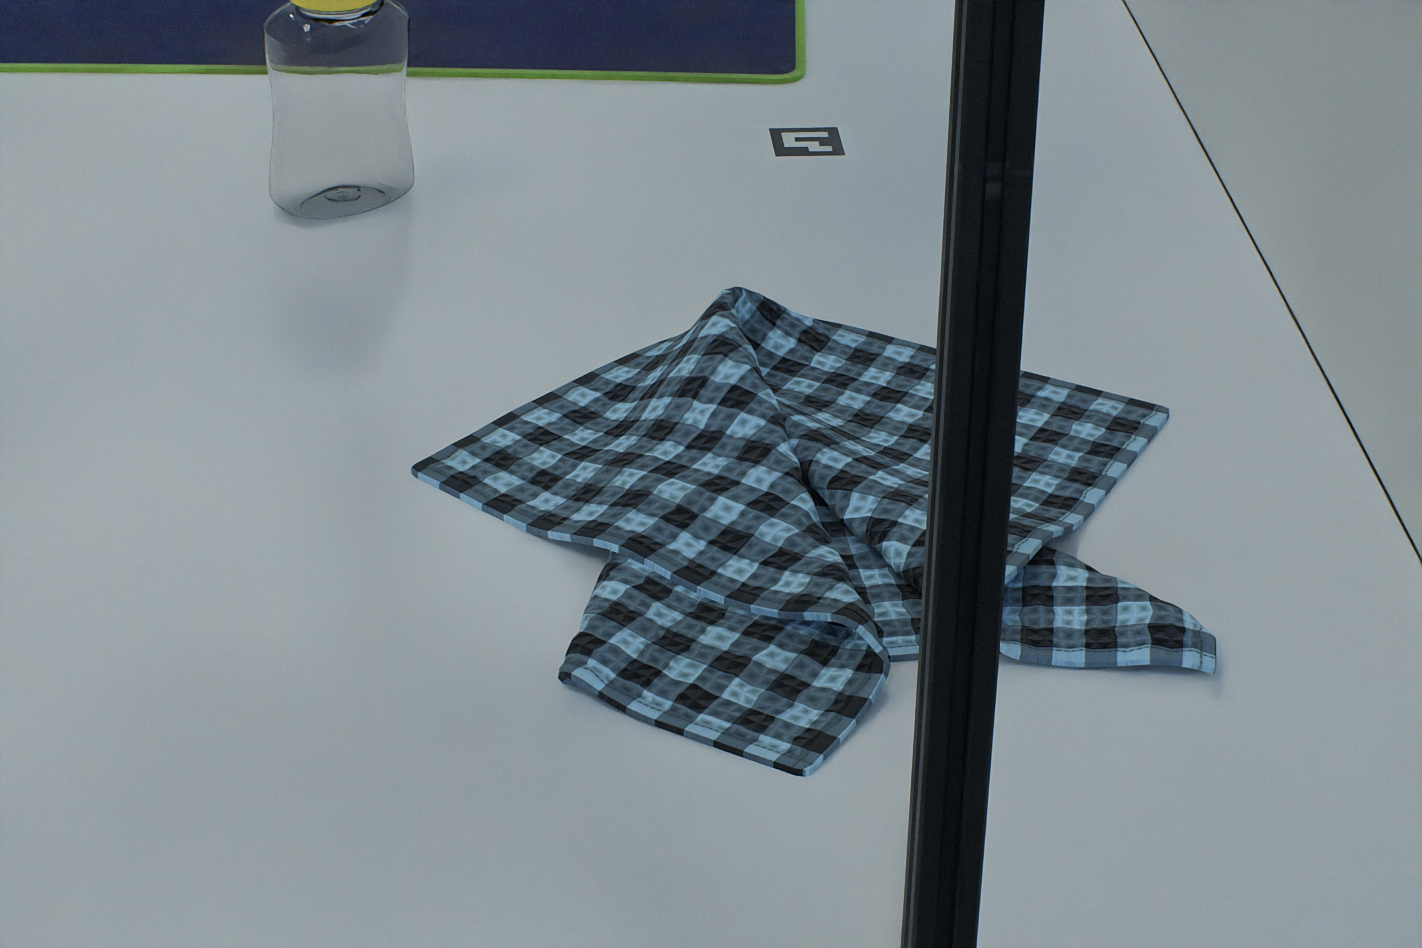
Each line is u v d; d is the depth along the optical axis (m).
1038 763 1.190
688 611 1.265
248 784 1.170
